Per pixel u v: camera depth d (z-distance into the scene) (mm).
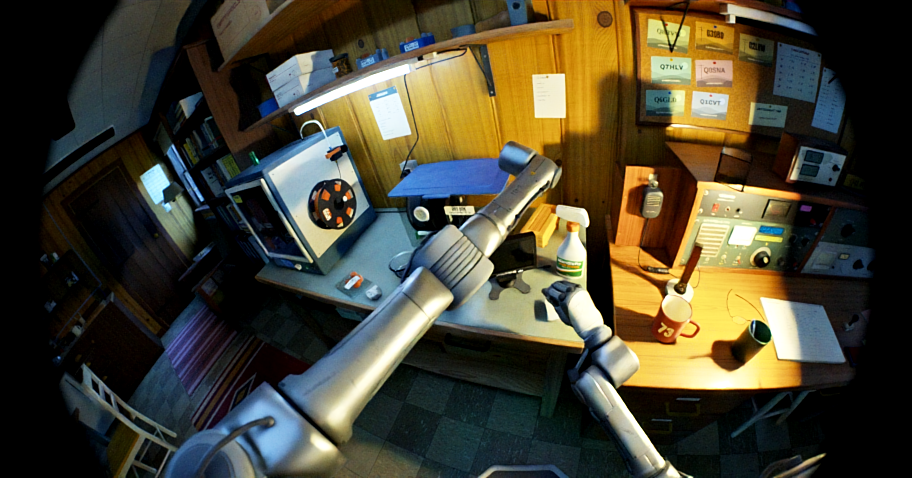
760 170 452
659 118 657
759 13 232
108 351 1296
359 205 1170
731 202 474
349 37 820
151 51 783
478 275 360
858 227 257
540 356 716
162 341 2107
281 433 164
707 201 507
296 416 180
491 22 574
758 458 533
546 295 600
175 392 1493
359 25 777
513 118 866
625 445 361
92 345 1141
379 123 1054
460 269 355
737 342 409
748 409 714
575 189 955
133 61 717
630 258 748
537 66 718
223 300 1877
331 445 180
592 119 765
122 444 661
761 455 533
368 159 1211
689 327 518
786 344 353
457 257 359
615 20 535
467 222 432
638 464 332
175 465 104
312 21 796
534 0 579
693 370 439
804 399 498
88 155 1135
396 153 1134
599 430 782
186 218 2533
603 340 471
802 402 505
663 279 652
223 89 925
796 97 360
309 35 844
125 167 1666
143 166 1891
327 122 1136
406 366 1466
